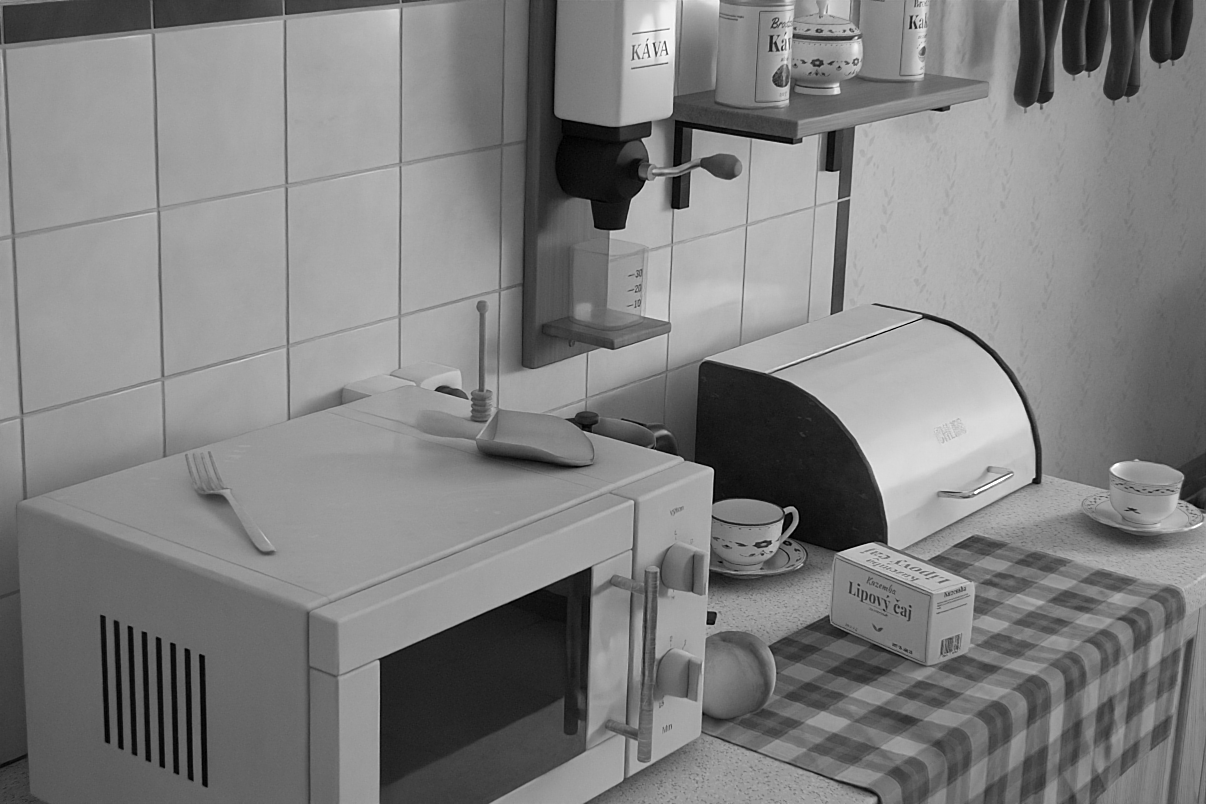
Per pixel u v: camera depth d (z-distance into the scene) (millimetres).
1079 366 3506
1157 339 3743
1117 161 3462
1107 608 2289
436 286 2189
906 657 2142
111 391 1877
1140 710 2307
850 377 2489
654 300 2499
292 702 1554
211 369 1965
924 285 3031
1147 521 2507
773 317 2713
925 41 2613
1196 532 2529
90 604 1677
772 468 2457
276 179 1981
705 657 1973
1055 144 3271
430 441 1893
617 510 1752
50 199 1781
